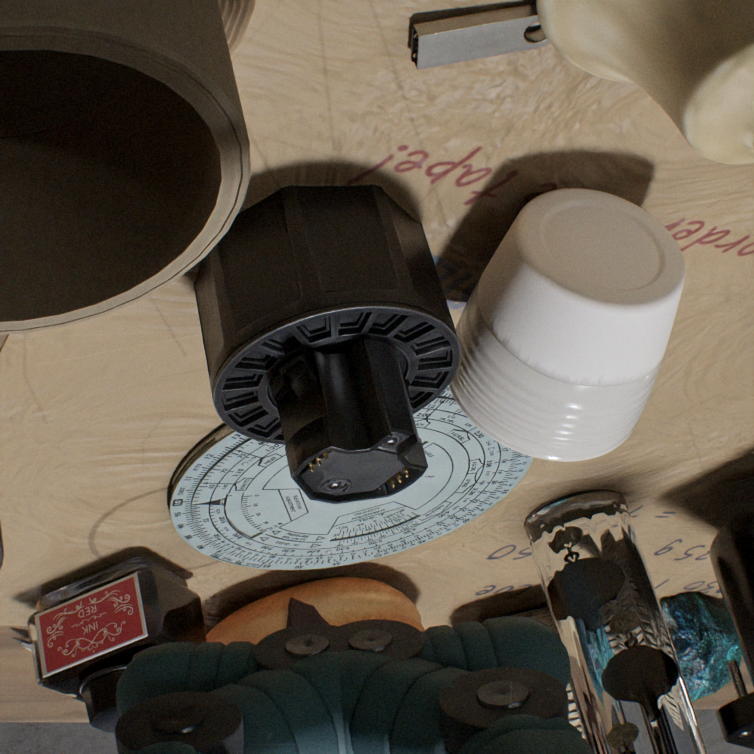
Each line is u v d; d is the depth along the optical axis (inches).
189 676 9.17
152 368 20.24
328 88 16.50
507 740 7.97
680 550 29.15
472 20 15.87
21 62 13.75
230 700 8.63
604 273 17.92
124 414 21.03
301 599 25.85
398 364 17.59
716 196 19.68
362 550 25.54
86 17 9.93
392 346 17.69
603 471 25.60
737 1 14.26
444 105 17.13
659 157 18.74
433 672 8.80
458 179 18.29
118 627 23.89
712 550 26.91
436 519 25.15
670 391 23.78
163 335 19.67
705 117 14.52
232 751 8.31
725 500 27.68
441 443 23.05
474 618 29.74
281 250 17.36
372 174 17.88
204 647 9.38
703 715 100.35
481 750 8.02
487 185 18.50
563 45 16.01
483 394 18.83
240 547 24.51
